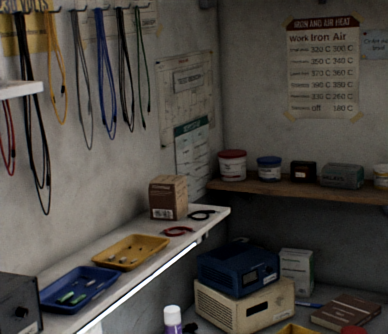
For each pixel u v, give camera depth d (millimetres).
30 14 1466
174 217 1867
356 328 1993
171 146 2108
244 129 2426
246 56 2342
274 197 2444
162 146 2049
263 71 2326
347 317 2114
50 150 1564
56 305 1334
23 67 1429
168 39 2038
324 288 2395
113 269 1552
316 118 2278
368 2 2092
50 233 1588
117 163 1830
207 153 2348
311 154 2325
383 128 2177
